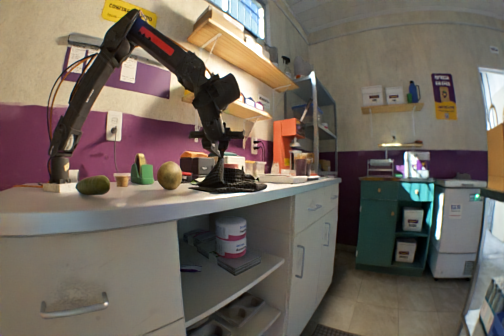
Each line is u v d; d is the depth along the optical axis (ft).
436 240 3.868
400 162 6.023
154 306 1.050
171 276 1.170
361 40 6.890
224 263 2.351
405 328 2.592
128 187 1.839
